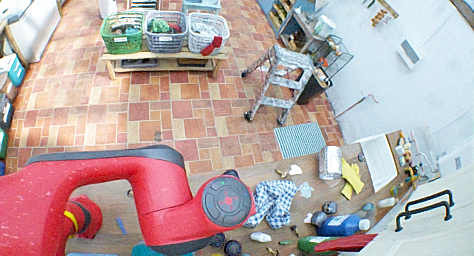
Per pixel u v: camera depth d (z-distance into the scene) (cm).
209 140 183.6
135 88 184.6
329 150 90.4
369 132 200.8
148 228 21.7
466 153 46.0
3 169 92.0
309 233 77.8
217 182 23.2
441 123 103.8
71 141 140.0
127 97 177.4
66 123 144.7
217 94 211.1
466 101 68.7
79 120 150.8
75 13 207.2
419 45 117.4
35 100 139.2
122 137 158.8
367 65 195.0
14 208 7.1
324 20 207.0
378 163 143.9
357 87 214.9
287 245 72.5
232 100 213.4
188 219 21.3
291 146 208.1
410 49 128.4
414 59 126.8
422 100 127.0
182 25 175.9
